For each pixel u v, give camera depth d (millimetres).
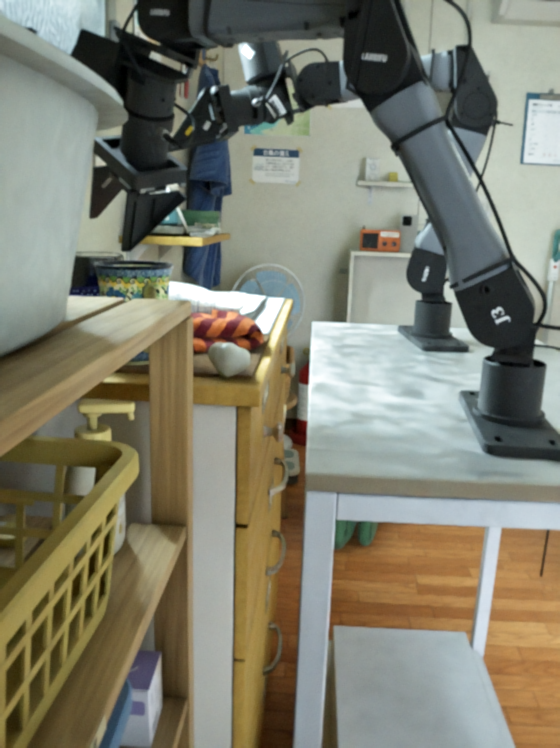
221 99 982
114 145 789
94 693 437
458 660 1183
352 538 2158
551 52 2770
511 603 1805
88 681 448
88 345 424
